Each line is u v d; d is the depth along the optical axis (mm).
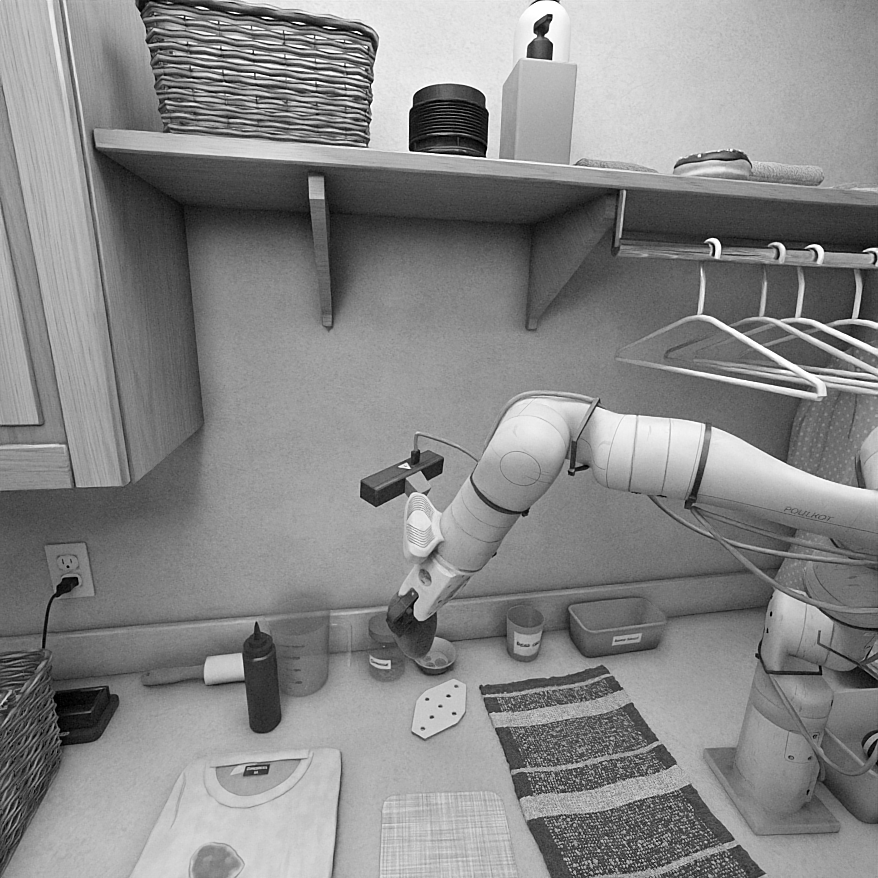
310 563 981
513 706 890
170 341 708
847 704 819
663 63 854
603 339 970
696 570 1170
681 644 1073
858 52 912
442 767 772
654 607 1083
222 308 829
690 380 1030
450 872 625
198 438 878
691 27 847
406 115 802
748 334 792
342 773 758
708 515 413
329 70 560
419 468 601
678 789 736
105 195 520
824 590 504
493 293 906
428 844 657
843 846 668
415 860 637
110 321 529
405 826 679
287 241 820
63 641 910
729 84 884
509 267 899
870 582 455
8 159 465
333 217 823
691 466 382
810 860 650
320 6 742
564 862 636
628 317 968
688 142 898
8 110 449
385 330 888
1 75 442
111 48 542
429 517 549
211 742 806
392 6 759
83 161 483
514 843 663
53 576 889
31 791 683
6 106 449
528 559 1073
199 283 812
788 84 904
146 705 877
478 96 579
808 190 648
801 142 938
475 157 564
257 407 883
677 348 872
